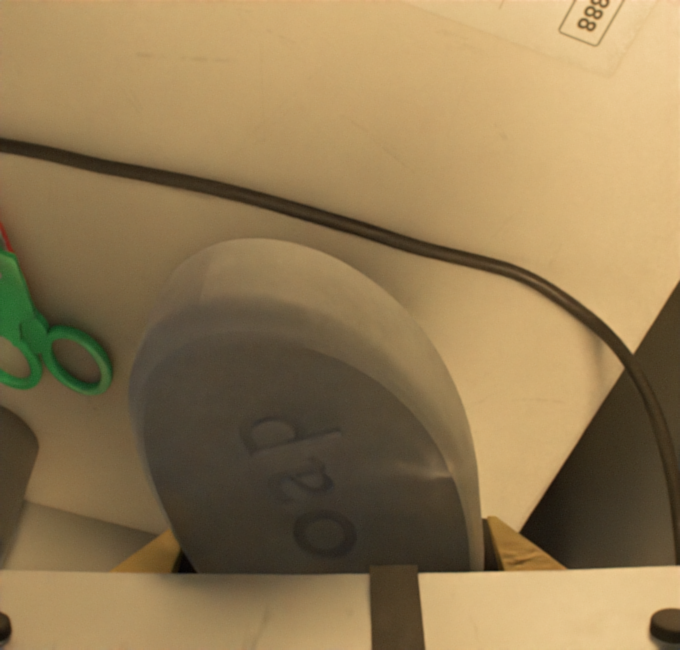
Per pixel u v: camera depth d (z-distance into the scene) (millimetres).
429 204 435
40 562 654
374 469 181
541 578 146
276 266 168
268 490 185
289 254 173
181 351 161
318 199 441
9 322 517
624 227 429
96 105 420
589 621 136
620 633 133
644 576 146
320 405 172
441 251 447
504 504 585
